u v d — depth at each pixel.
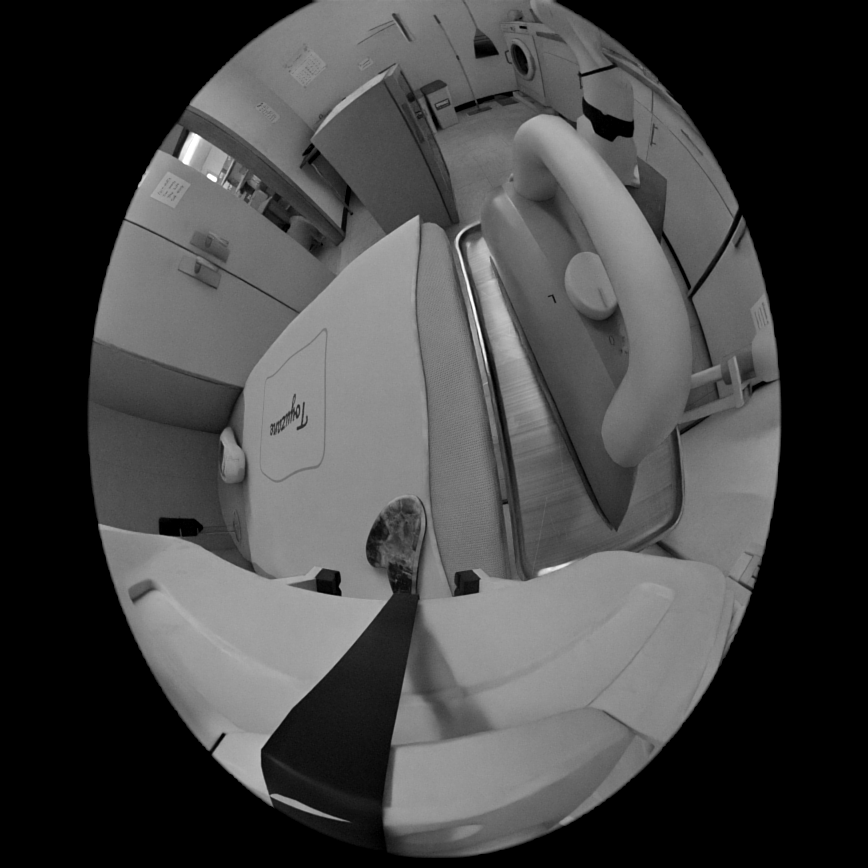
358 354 0.209
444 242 0.187
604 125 0.133
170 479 0.318
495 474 0.151
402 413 0.179
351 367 0.212
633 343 0.053
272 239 0.474
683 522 0.137
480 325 0.181
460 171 1.177
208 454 0.504
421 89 1.011
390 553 0.162
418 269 0.193
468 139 1.200
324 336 0.239
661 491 0.104
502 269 0.152
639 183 0.185
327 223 1.394
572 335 0.103
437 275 0.183
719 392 0.356
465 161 1.174
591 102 0.114
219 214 0.264
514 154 0.092
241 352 0.383
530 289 0.124
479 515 0.146
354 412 0.203
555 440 0.152
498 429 0.160
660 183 0.155
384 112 0.495
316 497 0.216
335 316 0.233
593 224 0.054
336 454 0.208
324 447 0.217
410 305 0.189
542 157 0.066
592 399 0.100
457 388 0.164
